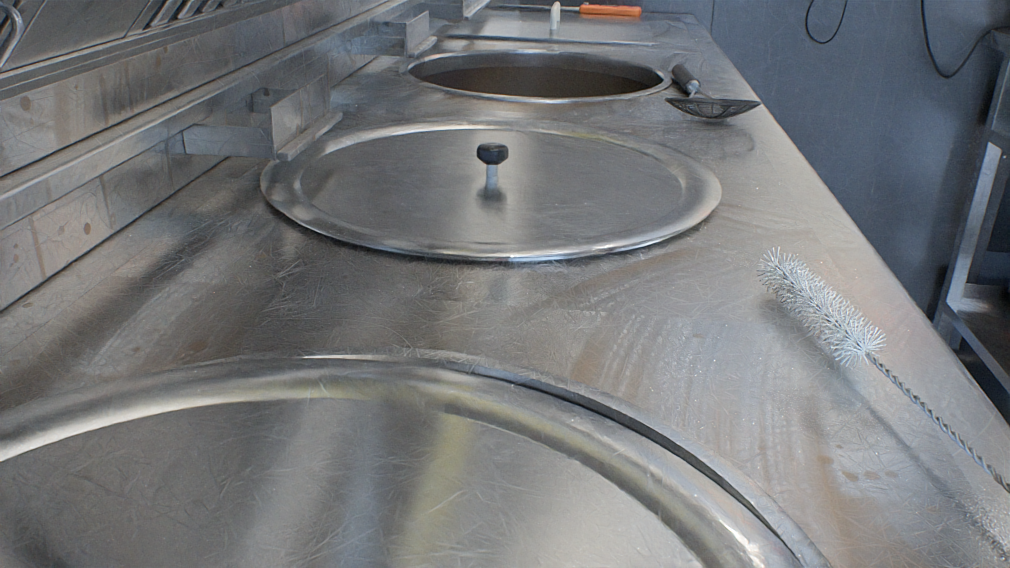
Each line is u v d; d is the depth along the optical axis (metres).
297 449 0.416
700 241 0.693
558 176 0.843
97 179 0.640
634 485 0.396
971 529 0.377
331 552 0.349
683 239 0.696
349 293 0.585
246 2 0.850
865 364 0.513
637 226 0.720
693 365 0.506
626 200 0.782
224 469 0.398
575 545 0.360
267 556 0.345
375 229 0.679
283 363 0.482
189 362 0.493
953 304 2.255
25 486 0.379
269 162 0.862
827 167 2.271
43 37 0.515
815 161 2.268
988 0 2.057
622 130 1.022
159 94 0.723
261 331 0.531
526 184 0.816
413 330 0.538
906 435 0.444
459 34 1.663
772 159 0.924
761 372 0.501
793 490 0.400
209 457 0.406
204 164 0.818
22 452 0.402
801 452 0.428
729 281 0.621
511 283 0.607
